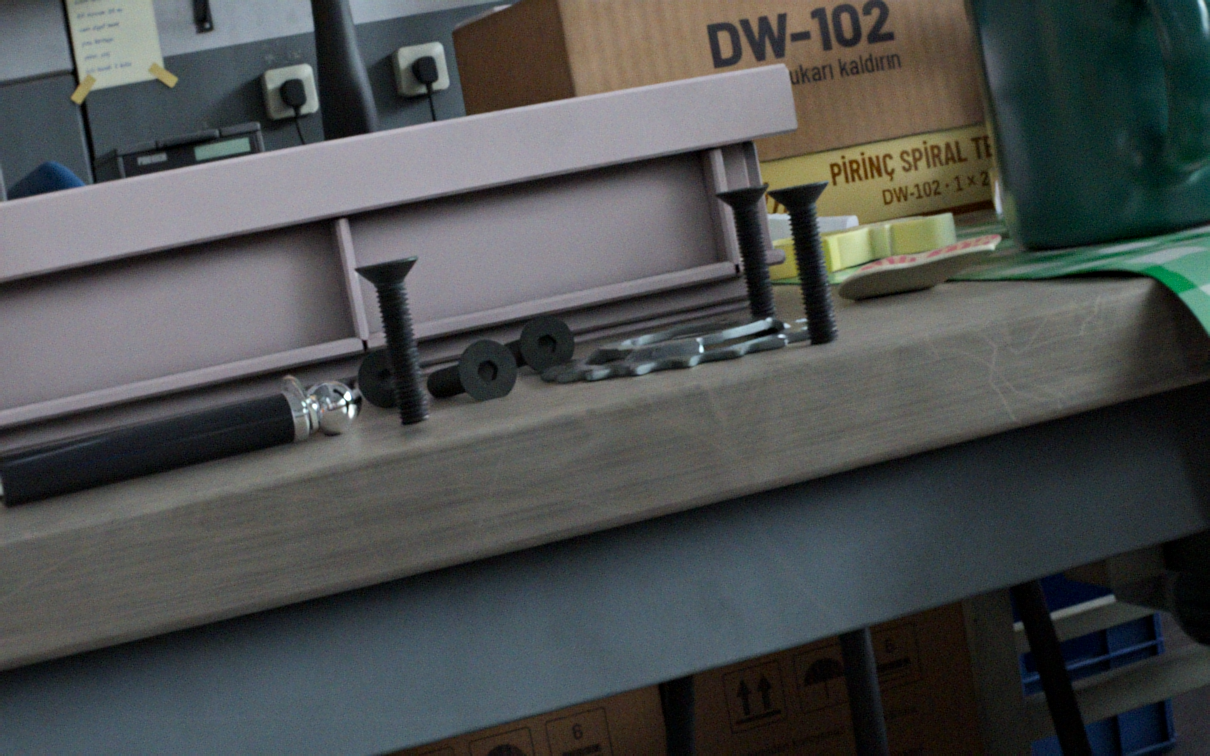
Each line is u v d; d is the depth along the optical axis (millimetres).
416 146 650
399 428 533
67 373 631
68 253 617
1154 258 582
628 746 1892
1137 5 666
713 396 522
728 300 701
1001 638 2269
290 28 3787
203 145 3316
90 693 498
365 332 651
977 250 634
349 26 1103
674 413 518
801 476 530
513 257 676
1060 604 3025
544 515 508
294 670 514
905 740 1982
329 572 492
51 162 1739
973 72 1023
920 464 568
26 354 627
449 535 501
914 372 539
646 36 967
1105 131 686
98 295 634
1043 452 580
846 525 561
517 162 660
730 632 551
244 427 529
